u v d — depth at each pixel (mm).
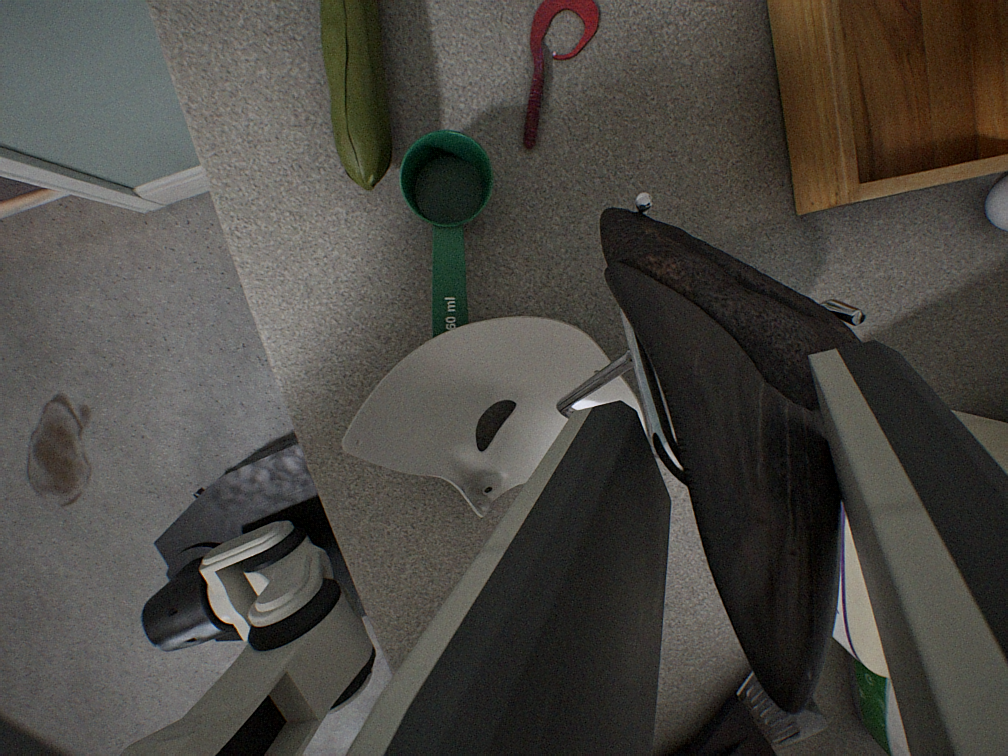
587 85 307
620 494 56
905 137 313
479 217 320
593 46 303
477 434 348
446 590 371
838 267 339
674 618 388
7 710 1372
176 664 1368
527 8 296
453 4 294
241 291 1178
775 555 51
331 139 305
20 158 734
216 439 1245
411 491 354
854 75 304
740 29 305
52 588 1302
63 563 1289
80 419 1215
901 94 308
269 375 1221
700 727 412
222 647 1364
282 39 292
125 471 1248
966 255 343
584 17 297
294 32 292
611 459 57
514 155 314
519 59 302
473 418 317
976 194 334
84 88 635
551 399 325
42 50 542
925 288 346
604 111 311
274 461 1091
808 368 67
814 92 281
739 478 56
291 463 1094
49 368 1186
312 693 619
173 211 1132
